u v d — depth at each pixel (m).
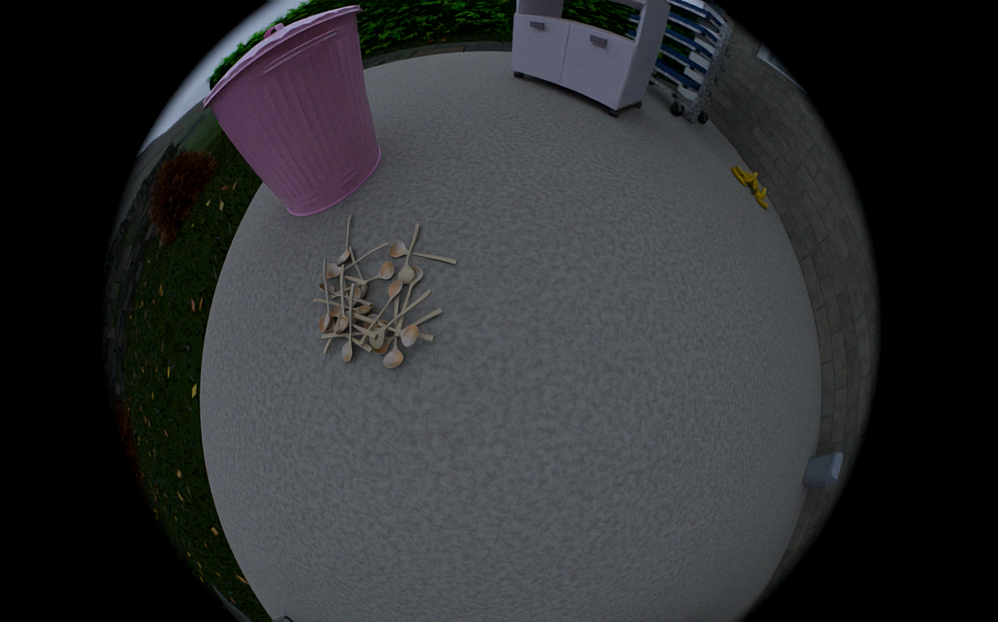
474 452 0.480
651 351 0.544
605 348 0.546
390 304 0.571
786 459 0.395
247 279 0.596
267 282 0.591
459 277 0.592
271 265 0.609
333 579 0.340
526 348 0.545
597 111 0.880
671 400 0.508
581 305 0.576
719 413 0.491
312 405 0.496
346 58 0.301
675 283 0.601
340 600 0.307
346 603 0.306
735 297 0.597
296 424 0.479
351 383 0.515
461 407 0.507
